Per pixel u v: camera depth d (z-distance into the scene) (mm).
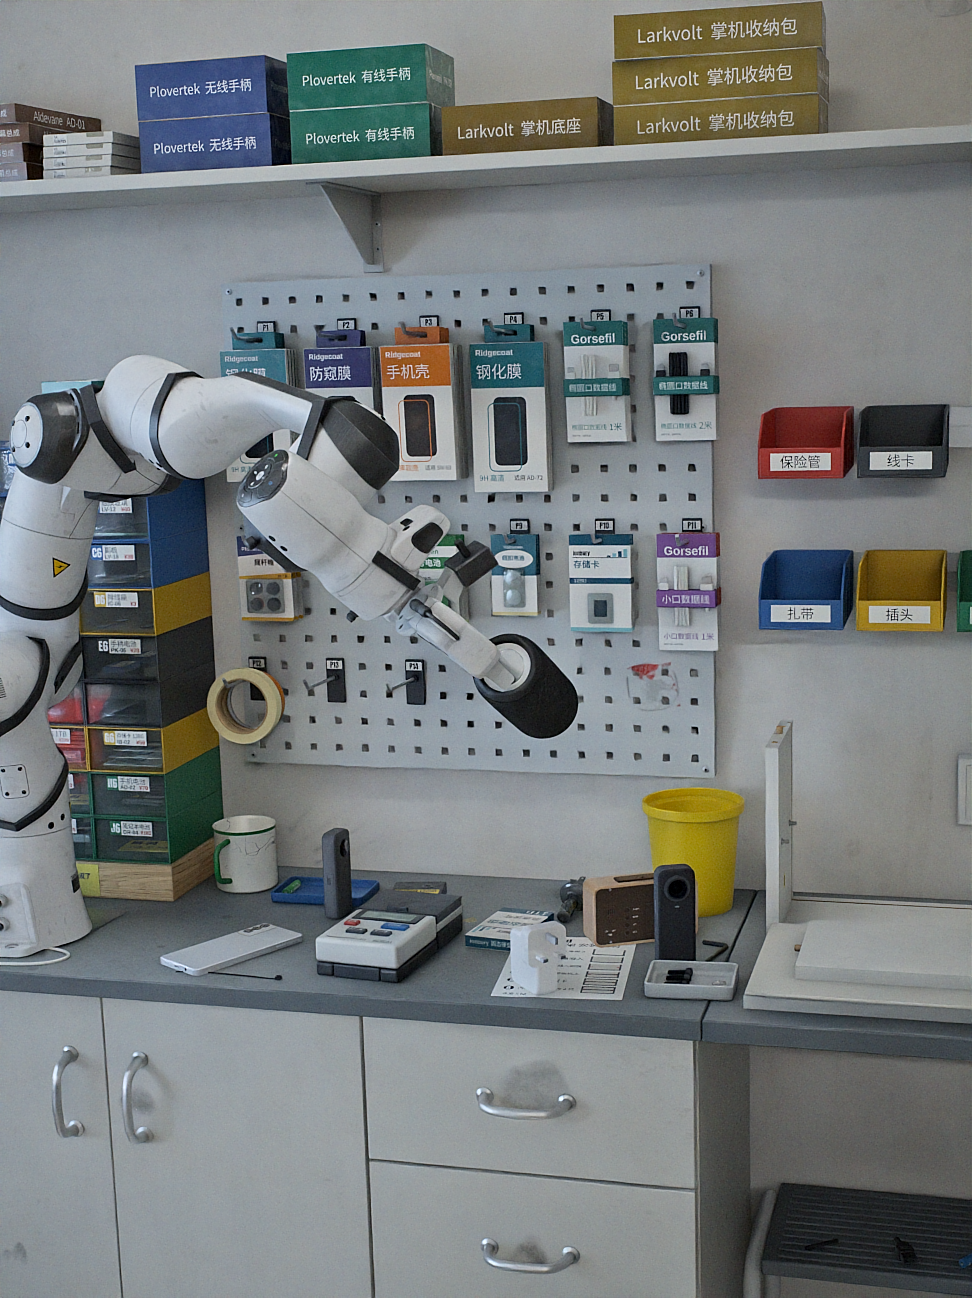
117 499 2205
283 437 2403
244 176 2184
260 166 2231
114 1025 2182
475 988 2079
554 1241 2077
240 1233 2185
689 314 2283
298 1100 2133
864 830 2368
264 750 2548
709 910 2307
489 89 2330
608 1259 2063
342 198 2284
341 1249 2153
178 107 2246
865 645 2326
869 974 1962
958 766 2289
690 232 2294
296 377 2418
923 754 2331
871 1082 2424
